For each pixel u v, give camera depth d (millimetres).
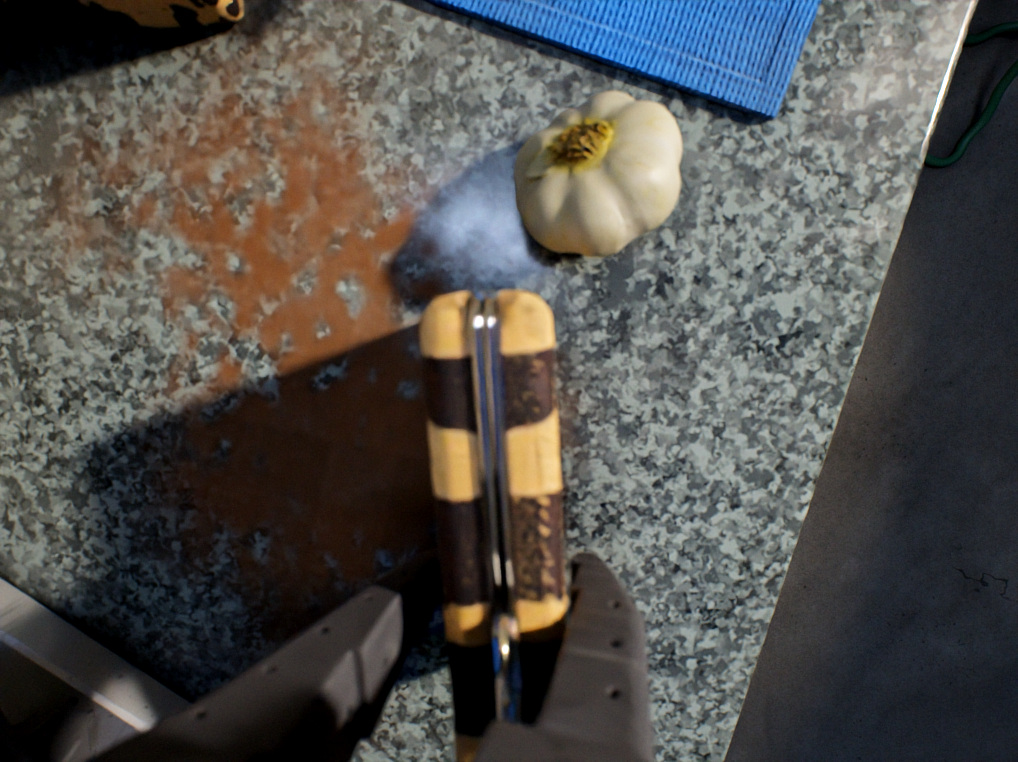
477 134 158
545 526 82
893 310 1004
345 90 157
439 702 186
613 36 150
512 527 81
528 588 83
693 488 172
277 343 168
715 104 156
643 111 126
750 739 1140
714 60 150
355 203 161
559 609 85
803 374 166
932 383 1022
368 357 168
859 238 160
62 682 168
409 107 158
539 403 79
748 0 148
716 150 157
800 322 164
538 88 156
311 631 81
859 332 164
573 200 124
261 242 164
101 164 162
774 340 165
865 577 1081
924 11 151
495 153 159
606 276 163
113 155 162
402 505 175
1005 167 963
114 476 176
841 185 158
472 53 155
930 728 1126
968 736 1127
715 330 165
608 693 67
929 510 1058
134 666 184
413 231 162
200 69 157
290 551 179
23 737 154
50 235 165
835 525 1067
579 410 170
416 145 159
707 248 161
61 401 173
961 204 974
